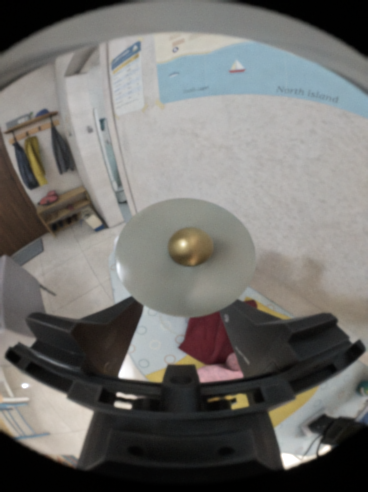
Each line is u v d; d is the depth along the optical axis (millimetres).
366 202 119
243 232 81
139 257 73
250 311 76
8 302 478
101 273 1421
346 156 110
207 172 329
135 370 771
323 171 153
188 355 268
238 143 229
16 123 663
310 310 302
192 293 69
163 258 73
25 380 448
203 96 193
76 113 817
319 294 262
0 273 565
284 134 161
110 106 378
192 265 63
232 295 69
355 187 124
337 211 167
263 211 284
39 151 1161
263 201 271
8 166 1005
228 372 197
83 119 905
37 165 1203
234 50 73
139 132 397
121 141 505
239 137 219
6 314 406
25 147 1012
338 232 180
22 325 468
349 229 161
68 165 1560
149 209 82
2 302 434
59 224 1939
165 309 65
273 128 166
